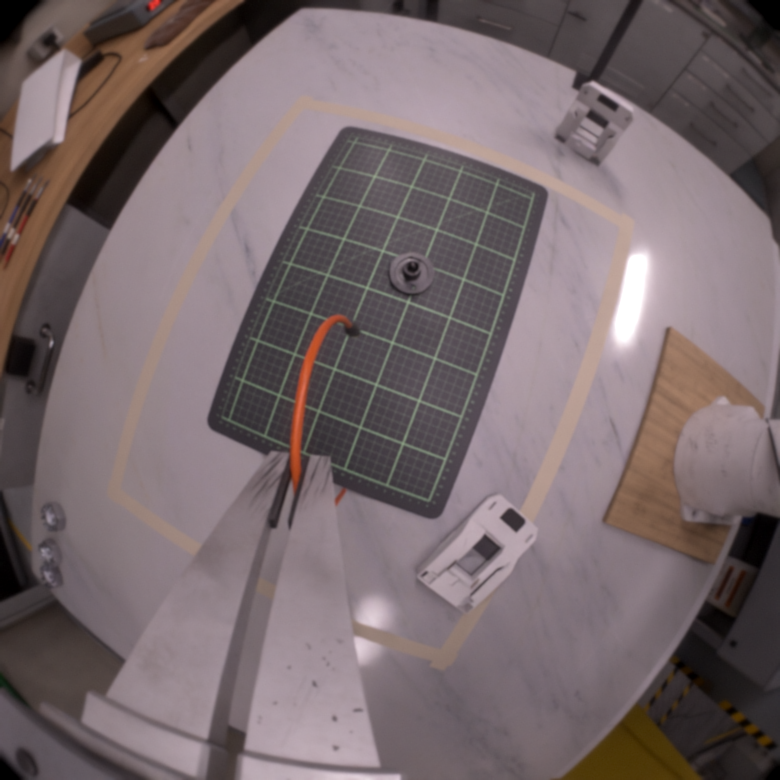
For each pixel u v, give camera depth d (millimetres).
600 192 435
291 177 442
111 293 443
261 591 426
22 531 1236
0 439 399
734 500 304
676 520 407
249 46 1025
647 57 816
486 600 421
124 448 435
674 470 407
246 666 422
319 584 87
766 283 426
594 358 428
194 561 86
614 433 425
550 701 412
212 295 439
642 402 425
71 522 433
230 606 77
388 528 426
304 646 71
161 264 442
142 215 446
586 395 427
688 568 415
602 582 418
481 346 428
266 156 444
